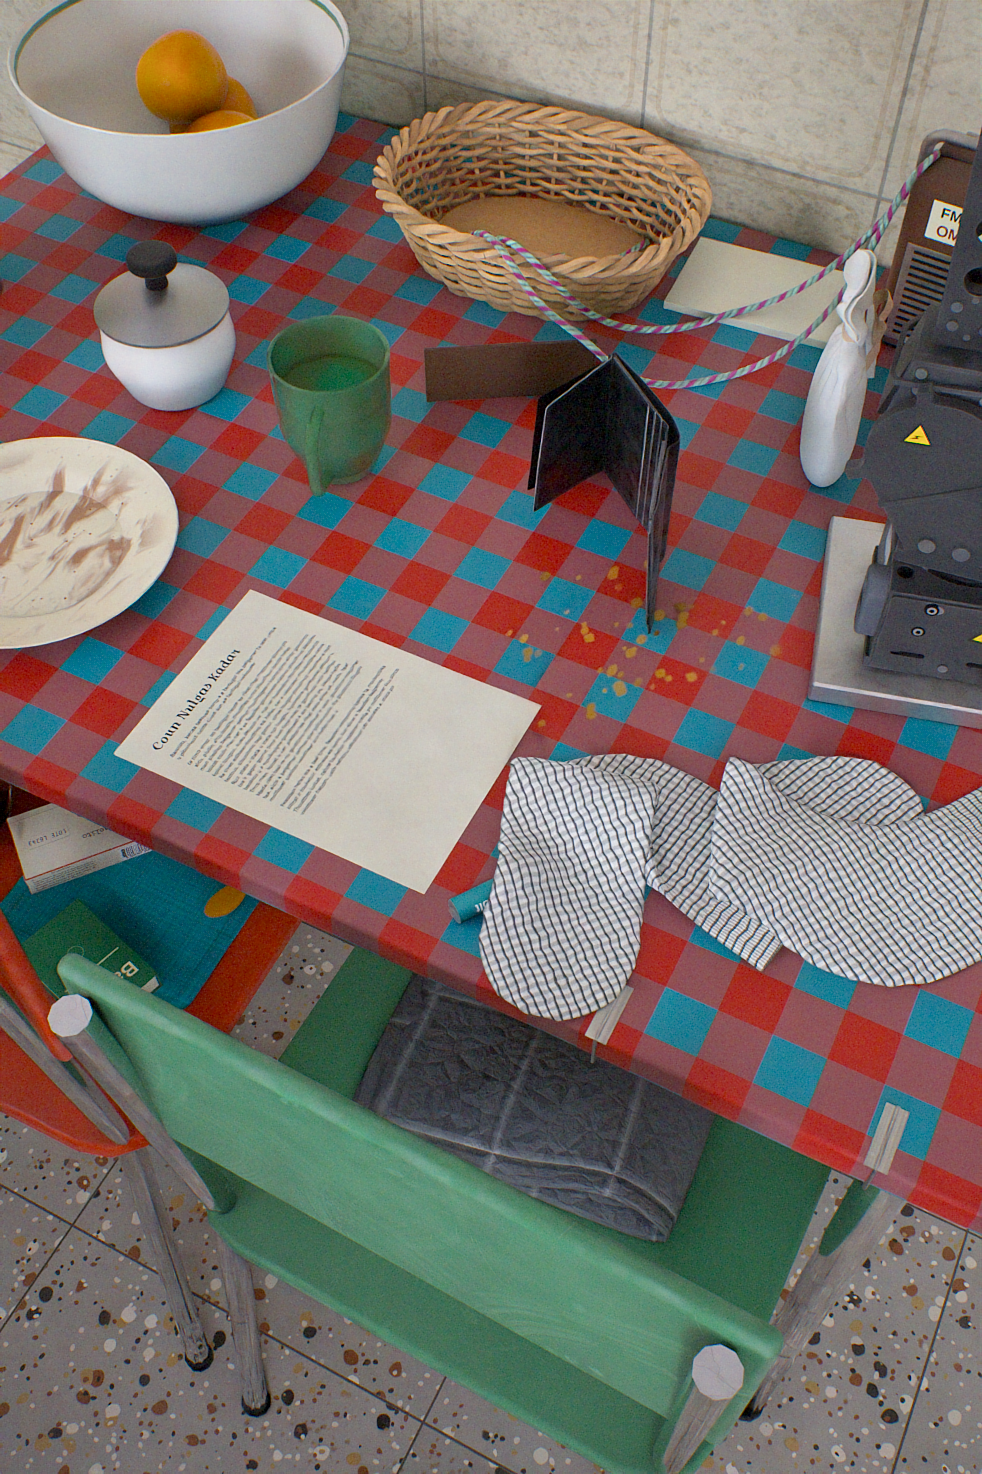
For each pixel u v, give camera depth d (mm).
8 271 1123
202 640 896
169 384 989
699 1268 961
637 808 789
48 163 1213
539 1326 735
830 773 830
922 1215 1433
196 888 1134
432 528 955
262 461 994
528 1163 971
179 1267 1189
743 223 1171
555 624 904
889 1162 696
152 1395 1332
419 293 1107
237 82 1172
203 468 990
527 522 959
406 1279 957
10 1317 1373
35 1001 801
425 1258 748
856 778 828
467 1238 681
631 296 1066
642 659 887
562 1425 903
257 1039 1545
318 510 965
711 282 1104
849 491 977
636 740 850
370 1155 660
